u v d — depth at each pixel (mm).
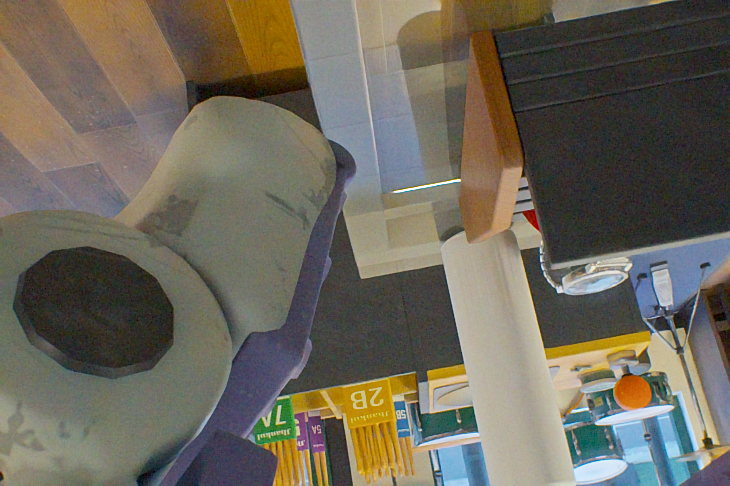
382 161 1850
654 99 311
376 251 554
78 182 2331
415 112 1887
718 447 3964
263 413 50
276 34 1857
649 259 3854
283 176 56
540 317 1699
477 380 489
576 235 295
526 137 310
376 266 1766
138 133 2145
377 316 1728
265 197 54
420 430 3794
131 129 2122
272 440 1692
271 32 1848
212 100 60
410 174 1834
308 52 334
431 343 1699
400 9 1846
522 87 317
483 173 355
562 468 463
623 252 292
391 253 560
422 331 1709
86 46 1789
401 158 1850
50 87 1903
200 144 56
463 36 1980
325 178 59
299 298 50
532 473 458
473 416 3781
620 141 306
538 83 317
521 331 488
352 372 1692
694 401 4009
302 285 51
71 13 1685
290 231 53
